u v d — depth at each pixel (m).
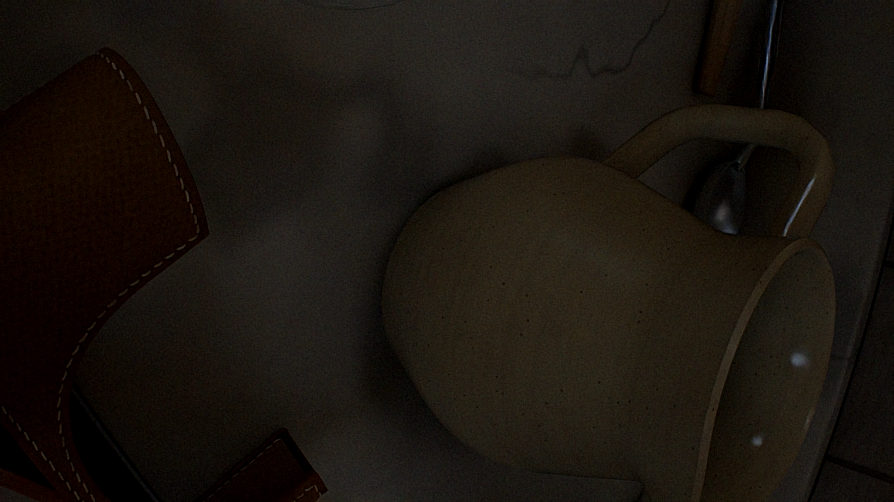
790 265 0.207
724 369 0.165
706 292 0.178
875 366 0.352
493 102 0.277
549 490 0.349
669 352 0.177
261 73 0.213
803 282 0.211
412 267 0.233
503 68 0.277
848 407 0.357
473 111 0.271
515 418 0.207
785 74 0.414
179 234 0.162
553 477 0.349
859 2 0.389
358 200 0.245
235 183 0.215
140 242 0.154
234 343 0.224
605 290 0.193
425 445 0.287
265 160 0.220
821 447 0.351
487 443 0.220
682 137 0.263
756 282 0.171
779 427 0.221
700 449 0.167
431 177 0.264
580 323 0.193
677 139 0.264
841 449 0.353
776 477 0.210
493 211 0.217
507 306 0.203
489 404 0.209
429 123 0.259
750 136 0.245
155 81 0.192
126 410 0.203
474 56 0.267
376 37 0.238
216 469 0.227
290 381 0.240
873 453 0.340
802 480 0.350
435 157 0.264
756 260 0.177
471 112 0.271
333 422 0.255
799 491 0.349
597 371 0.190
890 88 0.367
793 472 0.354
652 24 0.335
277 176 0.224
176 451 0.216
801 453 0.354
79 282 0.146
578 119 0.311
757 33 0.406
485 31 0.268
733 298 0.171
